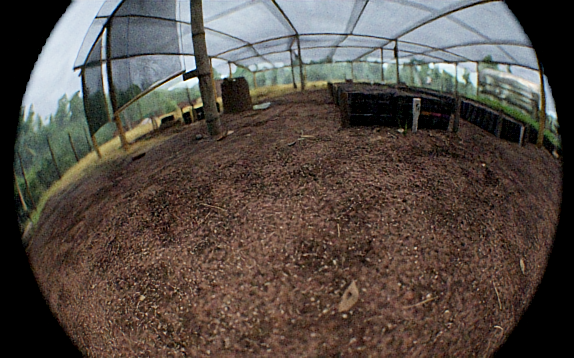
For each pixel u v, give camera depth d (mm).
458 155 478
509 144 486
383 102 804
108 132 7866
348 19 3067
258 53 6298
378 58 8103
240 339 148
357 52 7147
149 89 1014
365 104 858
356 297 188
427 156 508
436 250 209
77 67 872
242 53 5680
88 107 1321
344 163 539
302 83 5002
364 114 923
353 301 184
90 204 499
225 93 2102
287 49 6314
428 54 4907
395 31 3358
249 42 4570
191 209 419
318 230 318
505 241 126
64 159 2990
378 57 7896
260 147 762
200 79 967
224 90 2082
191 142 1099
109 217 396
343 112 864
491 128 677
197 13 716
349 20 3135
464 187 320
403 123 851
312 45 5838
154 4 601
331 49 6649
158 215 402
